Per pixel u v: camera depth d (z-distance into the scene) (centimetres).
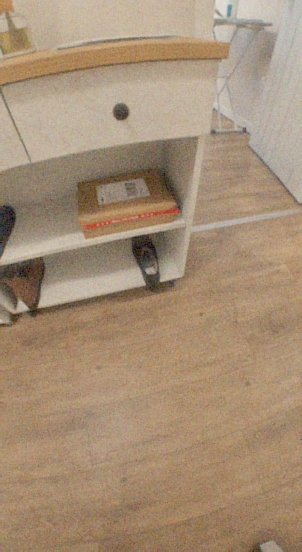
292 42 99.6
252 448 58.5
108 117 32.9
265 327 81.5
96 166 66.7
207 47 26.4
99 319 87.0
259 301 88.2
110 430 63.9
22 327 85.8
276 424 61.8
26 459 58.6
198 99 33.3
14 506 50.7
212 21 41.8
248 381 70.5
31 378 73.9
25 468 57.1
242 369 73.0
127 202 58.0
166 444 61.0
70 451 60.3
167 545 45.4
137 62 27.3
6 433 62.9
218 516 48.8
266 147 148.9
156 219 60.1
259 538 44.6
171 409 67.0
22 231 63.8
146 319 86.2
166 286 94.7
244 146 172.8
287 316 83.4
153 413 66.5
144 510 50.8
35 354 79.1
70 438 62.5
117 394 70.4
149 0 37.6
